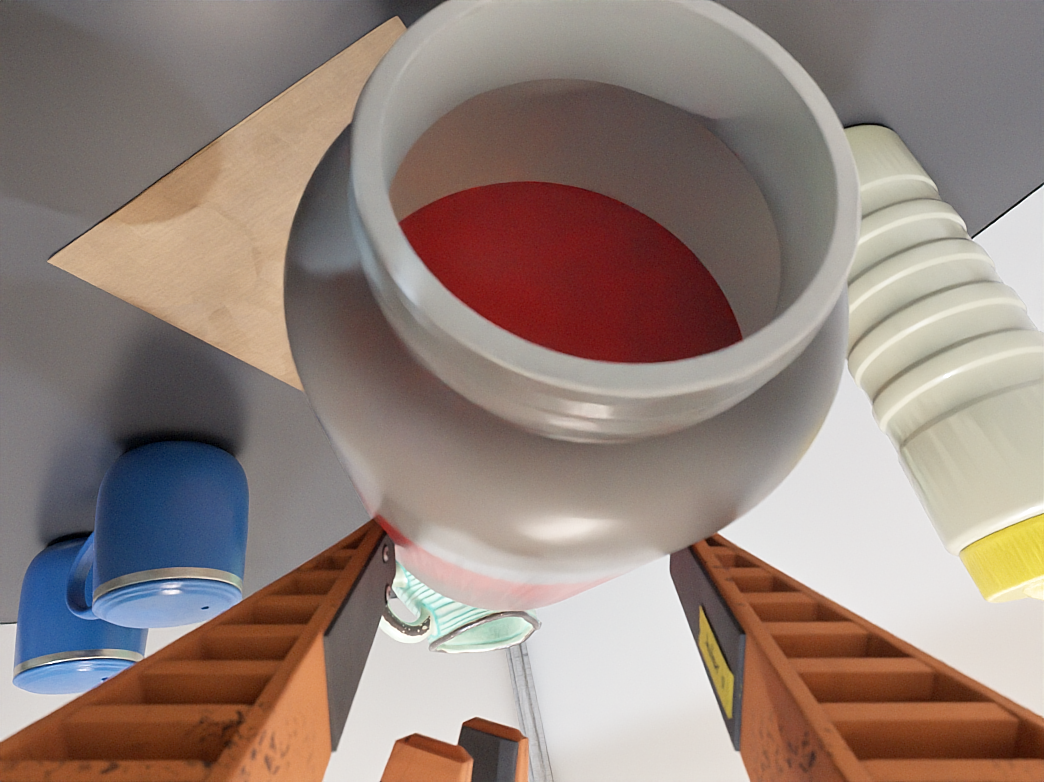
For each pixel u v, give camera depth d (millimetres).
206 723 89
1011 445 246
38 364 358
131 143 264
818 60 295
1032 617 385
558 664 786
